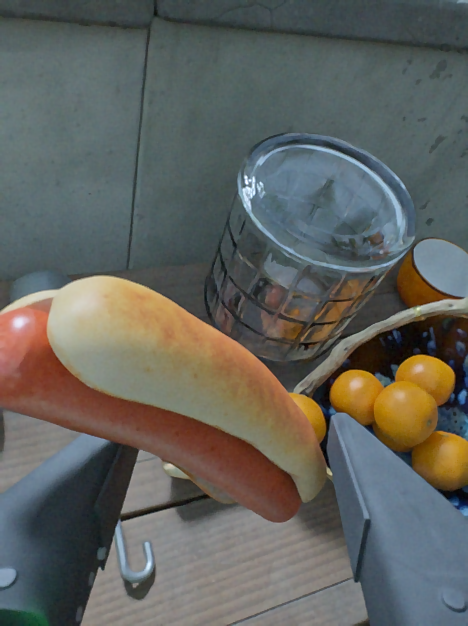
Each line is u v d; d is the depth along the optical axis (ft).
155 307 0.336
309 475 0.484
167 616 1.309
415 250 2.182
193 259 2.514
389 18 1.637
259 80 1.749
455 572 0.327
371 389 1.567
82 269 2.326
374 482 0.416
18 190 1.837
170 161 1.933
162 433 0.386
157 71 1.604
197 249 2.455
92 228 2.120
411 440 1.446
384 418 1.464
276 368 1.852
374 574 0.359
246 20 1.494
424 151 2.356
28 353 0.289
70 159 1.793
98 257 2.289
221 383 0.362
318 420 1.445
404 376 1.659
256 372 0.410
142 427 0.367
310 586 1.437
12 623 0.297
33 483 0.398
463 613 0.299
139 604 1.310
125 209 2.086
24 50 1.432
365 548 0.386
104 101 1.643
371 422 1.587
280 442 0.439
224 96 1.760
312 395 1.655
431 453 1.499
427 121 2.189
